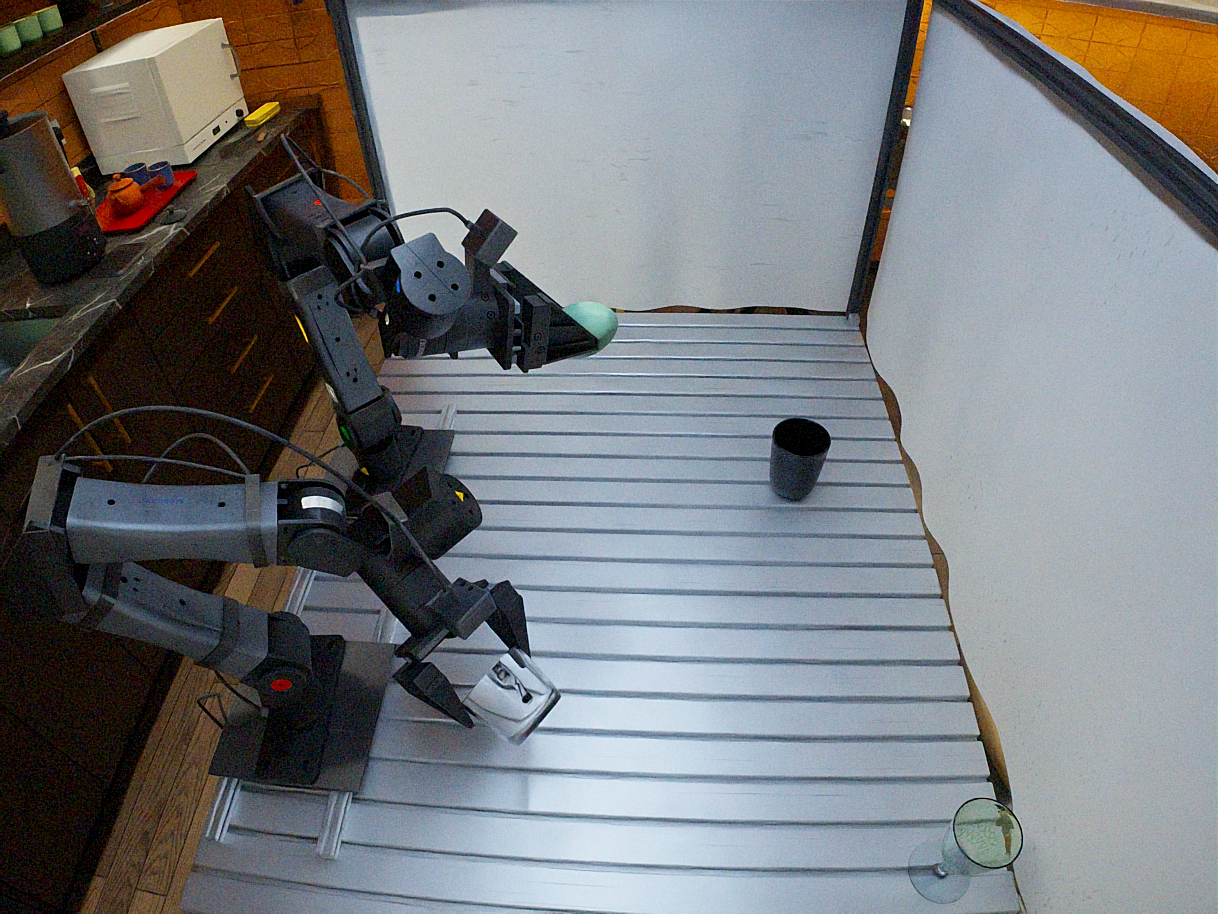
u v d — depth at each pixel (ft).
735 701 2.769
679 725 2.709
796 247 4.267
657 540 3.327
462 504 2.177
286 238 2.503
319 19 8.083
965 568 2.890
